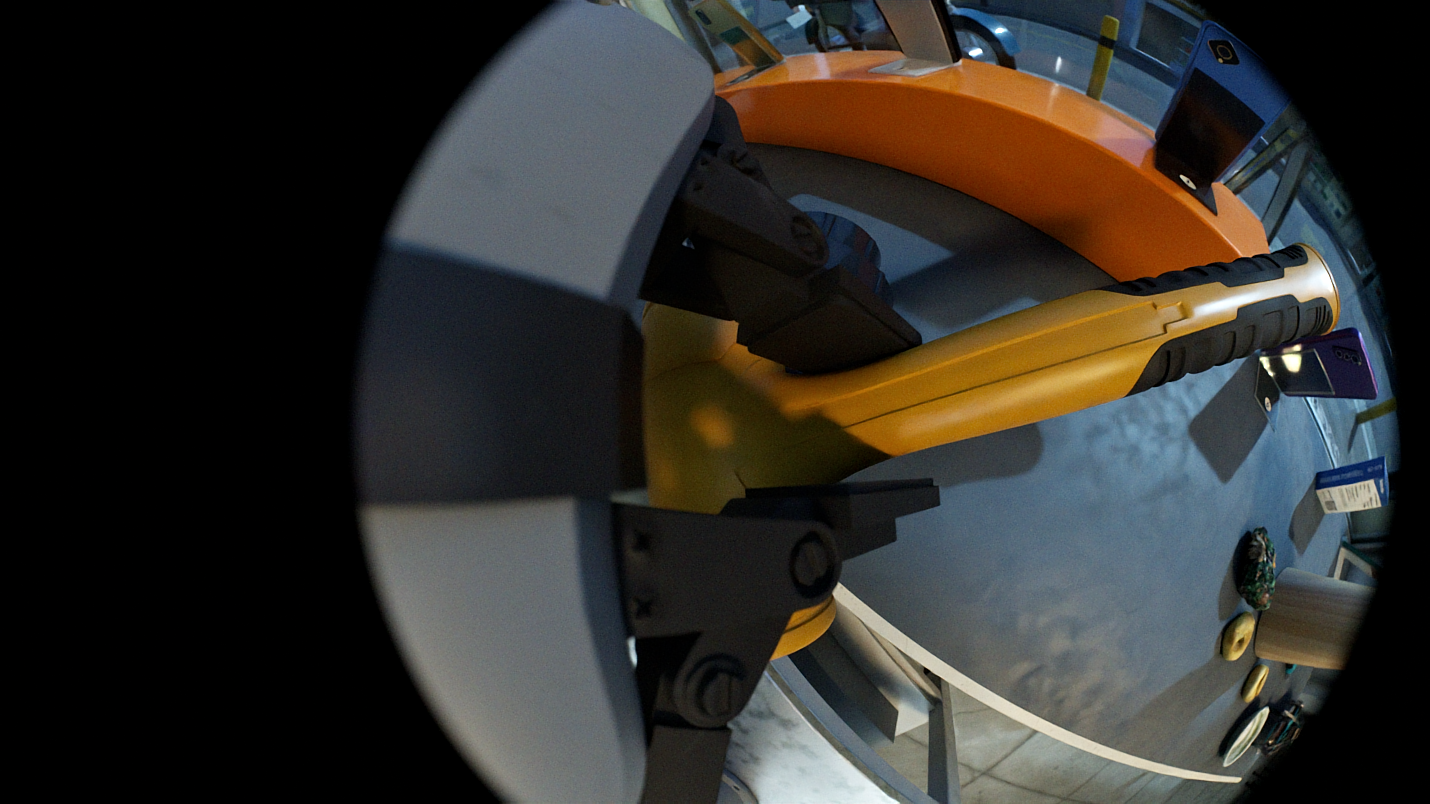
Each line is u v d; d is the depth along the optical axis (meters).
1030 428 0.196
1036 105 0.135
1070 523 0.178
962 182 0.237
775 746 0.191
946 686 0.509
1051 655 0.158
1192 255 0.125
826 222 0.147
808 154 0.305
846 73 0.184
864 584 0.191
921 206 0.253
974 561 0.184
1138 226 0.148
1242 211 0.091
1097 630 0.155
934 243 0.240
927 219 0.248
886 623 0.183
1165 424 0.177
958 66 0.166
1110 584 0.162
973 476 0.196
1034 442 0.194
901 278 0.236
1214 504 0.153
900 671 0.458
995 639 0.169
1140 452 0.178
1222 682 0.098
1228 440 0.160
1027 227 0.232
